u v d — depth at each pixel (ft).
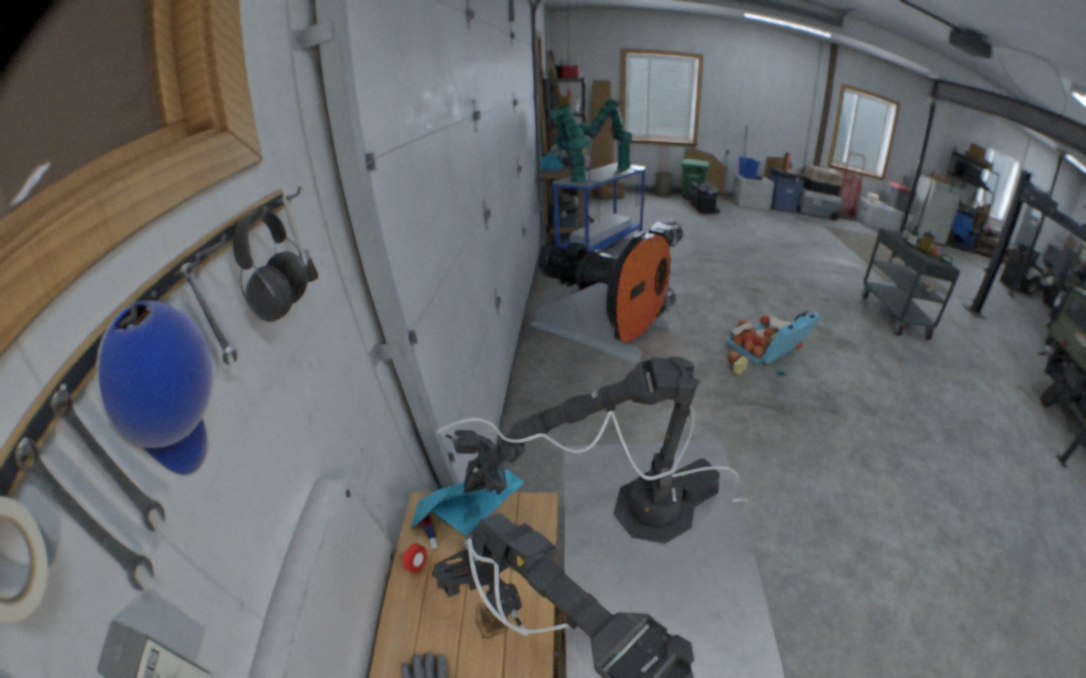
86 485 0.837
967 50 5.446
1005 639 5.038
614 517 3.708
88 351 0.790
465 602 2.995
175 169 1.023
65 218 0.520
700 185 18.341
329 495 2.555
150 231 1.033
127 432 1.001
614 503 3.807
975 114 14.528
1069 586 5.437
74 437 0.779
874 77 14.630
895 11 6.132
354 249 3.003
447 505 3.577
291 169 1.973
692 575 3.334
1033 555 6.080
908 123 16.217
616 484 3.949
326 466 2.798
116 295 0.926
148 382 0.982
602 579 3.313
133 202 0.848
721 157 19.244
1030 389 10.064
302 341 2.449
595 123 11.886
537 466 7.753
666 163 19.605
